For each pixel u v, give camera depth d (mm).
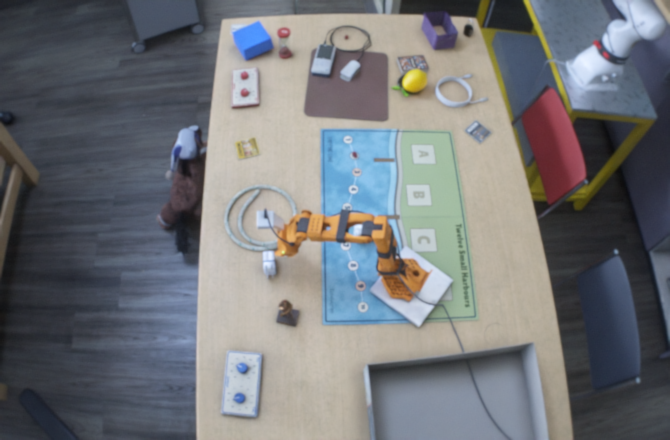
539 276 1256
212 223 1302
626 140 1708
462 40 1623
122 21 2704
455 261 1268
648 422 1757
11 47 2648
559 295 2019
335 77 1521
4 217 1895
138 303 1966
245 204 1316
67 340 1880
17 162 2001
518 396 1116
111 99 2430
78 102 2424
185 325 1935
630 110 1529
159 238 2095
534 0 1759
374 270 1253
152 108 2401
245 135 1424
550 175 1524
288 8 2735
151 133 2333
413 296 1211
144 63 2540
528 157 2085
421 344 1176
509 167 1400
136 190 2195
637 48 1924
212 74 2500
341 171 1375
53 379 1802
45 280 1990
